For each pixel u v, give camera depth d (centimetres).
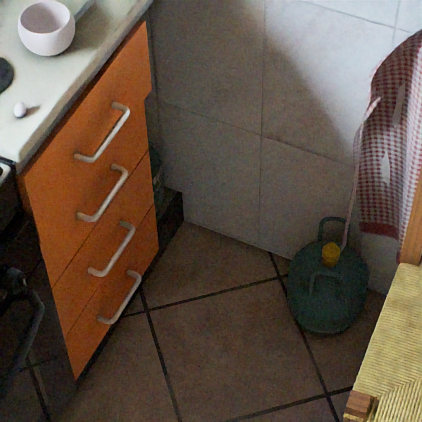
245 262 251.4
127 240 204.1
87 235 193.9
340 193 224.1
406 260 196.4
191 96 222.3
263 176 231.8
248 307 243.4
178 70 217.8
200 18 203.2
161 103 228.8
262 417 225.8
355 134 201.2
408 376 182.0
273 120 216.1
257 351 236.0
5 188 158.0
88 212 190.6
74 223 186.5
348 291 223.8
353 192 208.3
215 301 244.6
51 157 164.3
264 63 204.6
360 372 183.0
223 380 231.5
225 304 244.0
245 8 195.7
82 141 172.9
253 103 214.9
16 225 163.6
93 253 199.7
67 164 170.6
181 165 242.8
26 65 165.3
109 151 189.9
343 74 197.1
